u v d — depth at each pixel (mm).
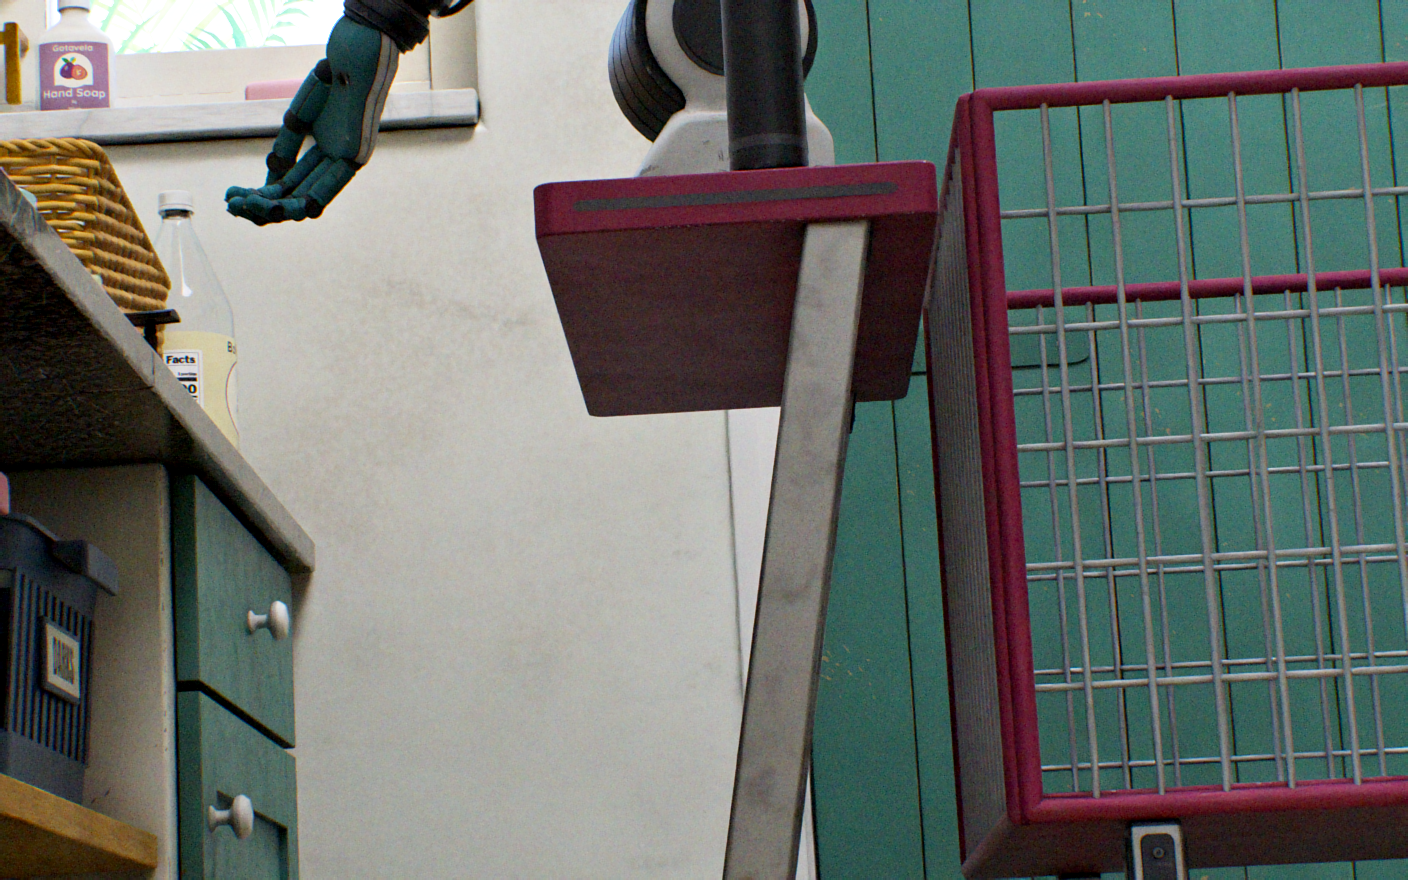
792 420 1837
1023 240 3281
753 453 3230
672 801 3186
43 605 2374
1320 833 1986
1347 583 3217
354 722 3203
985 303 1845
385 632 3218
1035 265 3276
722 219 1851
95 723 2591
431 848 3181
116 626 2604
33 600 2342
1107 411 3249
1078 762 3189
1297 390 2341
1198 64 3310
